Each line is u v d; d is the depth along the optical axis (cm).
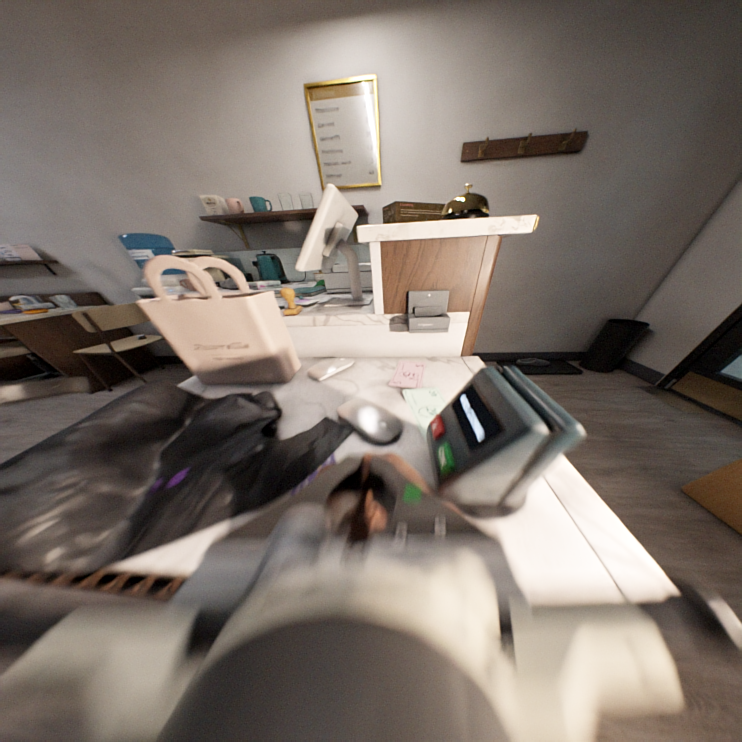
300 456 25.5
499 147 104.6
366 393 39.3
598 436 106.3
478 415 15.9
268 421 28.4
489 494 17.0
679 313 131.0
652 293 144.0
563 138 101.2
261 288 110.3
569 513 19.8
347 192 120.5
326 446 28.0
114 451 23.9
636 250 129.2
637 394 135.7
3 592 62.9
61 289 170.2
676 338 132.6
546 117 98.8
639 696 44.0
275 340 39.7
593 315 156.1
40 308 146.6
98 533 19.0
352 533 14.3
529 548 17.5
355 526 14.1
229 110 103.7
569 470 23.6
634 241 126.4
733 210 109.6
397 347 52.1
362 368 48.6
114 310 134.0
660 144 101.8
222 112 104.3
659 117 96.7
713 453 94.7
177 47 93.0
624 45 85.8
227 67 95.5
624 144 102.5
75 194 129.4
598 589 5.7
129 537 19.1
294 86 97.7
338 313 49.7
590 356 162.7
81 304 169.2
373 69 93.4
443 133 104.0
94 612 5.2
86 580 19.0
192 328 36.4
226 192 124.1
